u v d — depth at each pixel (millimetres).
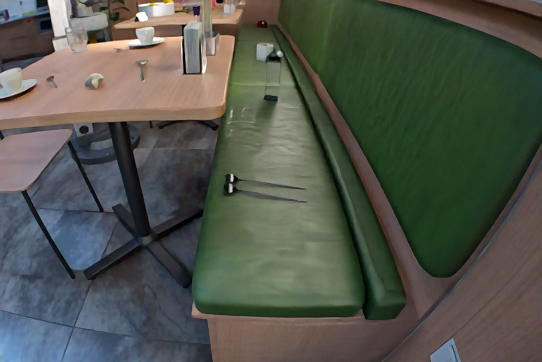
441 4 458
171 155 1769
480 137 362
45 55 4639
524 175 308
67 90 583
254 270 584
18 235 1259
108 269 1133
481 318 384
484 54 343
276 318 570
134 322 963
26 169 886
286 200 744
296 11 1974
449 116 437
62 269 1122
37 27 4261
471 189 382
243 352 686
